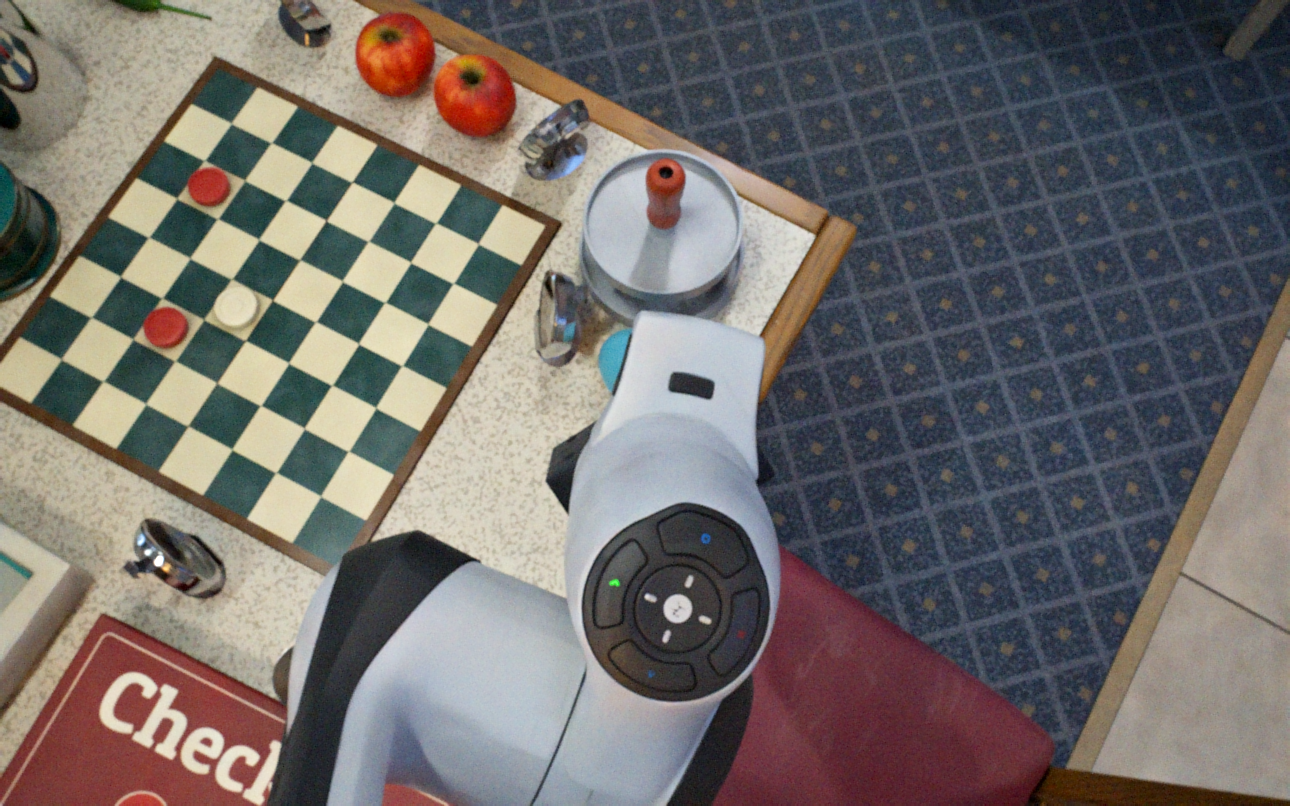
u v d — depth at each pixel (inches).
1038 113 78.08
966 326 73.38
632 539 18.50
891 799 46.55
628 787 19.89
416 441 39.52
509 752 19.95
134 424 39.49
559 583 38.42
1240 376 72.79
